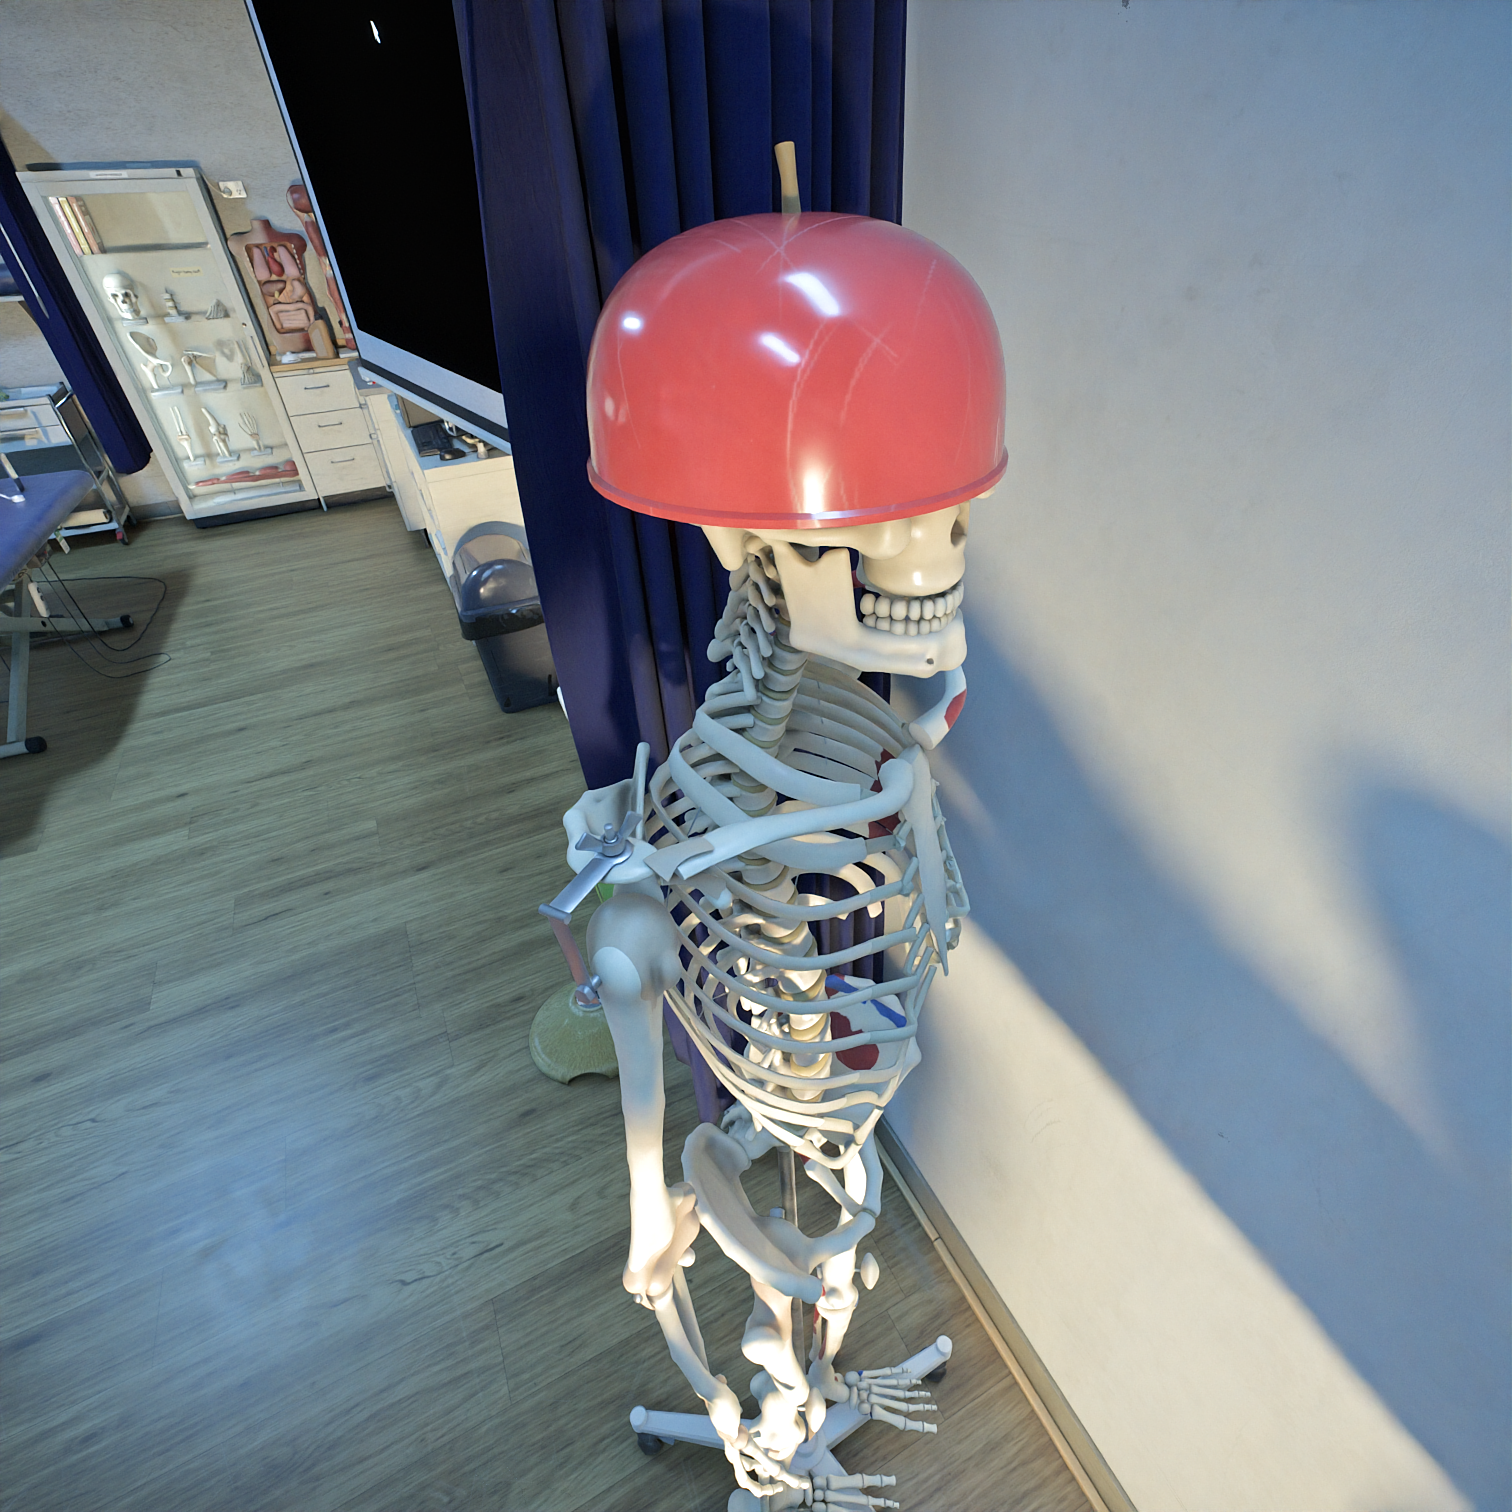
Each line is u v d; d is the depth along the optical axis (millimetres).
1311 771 640
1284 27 510
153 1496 1415
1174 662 729
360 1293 1649
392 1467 1430
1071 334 723
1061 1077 1102
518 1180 1819
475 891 2550
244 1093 2015
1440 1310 683
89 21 4261
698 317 326
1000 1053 1237
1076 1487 1377
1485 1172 612
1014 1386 1488
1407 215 482
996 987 1190
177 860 2713
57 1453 1467
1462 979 584
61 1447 1474
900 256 337
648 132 661
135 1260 1718
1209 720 714
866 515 347
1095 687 828
